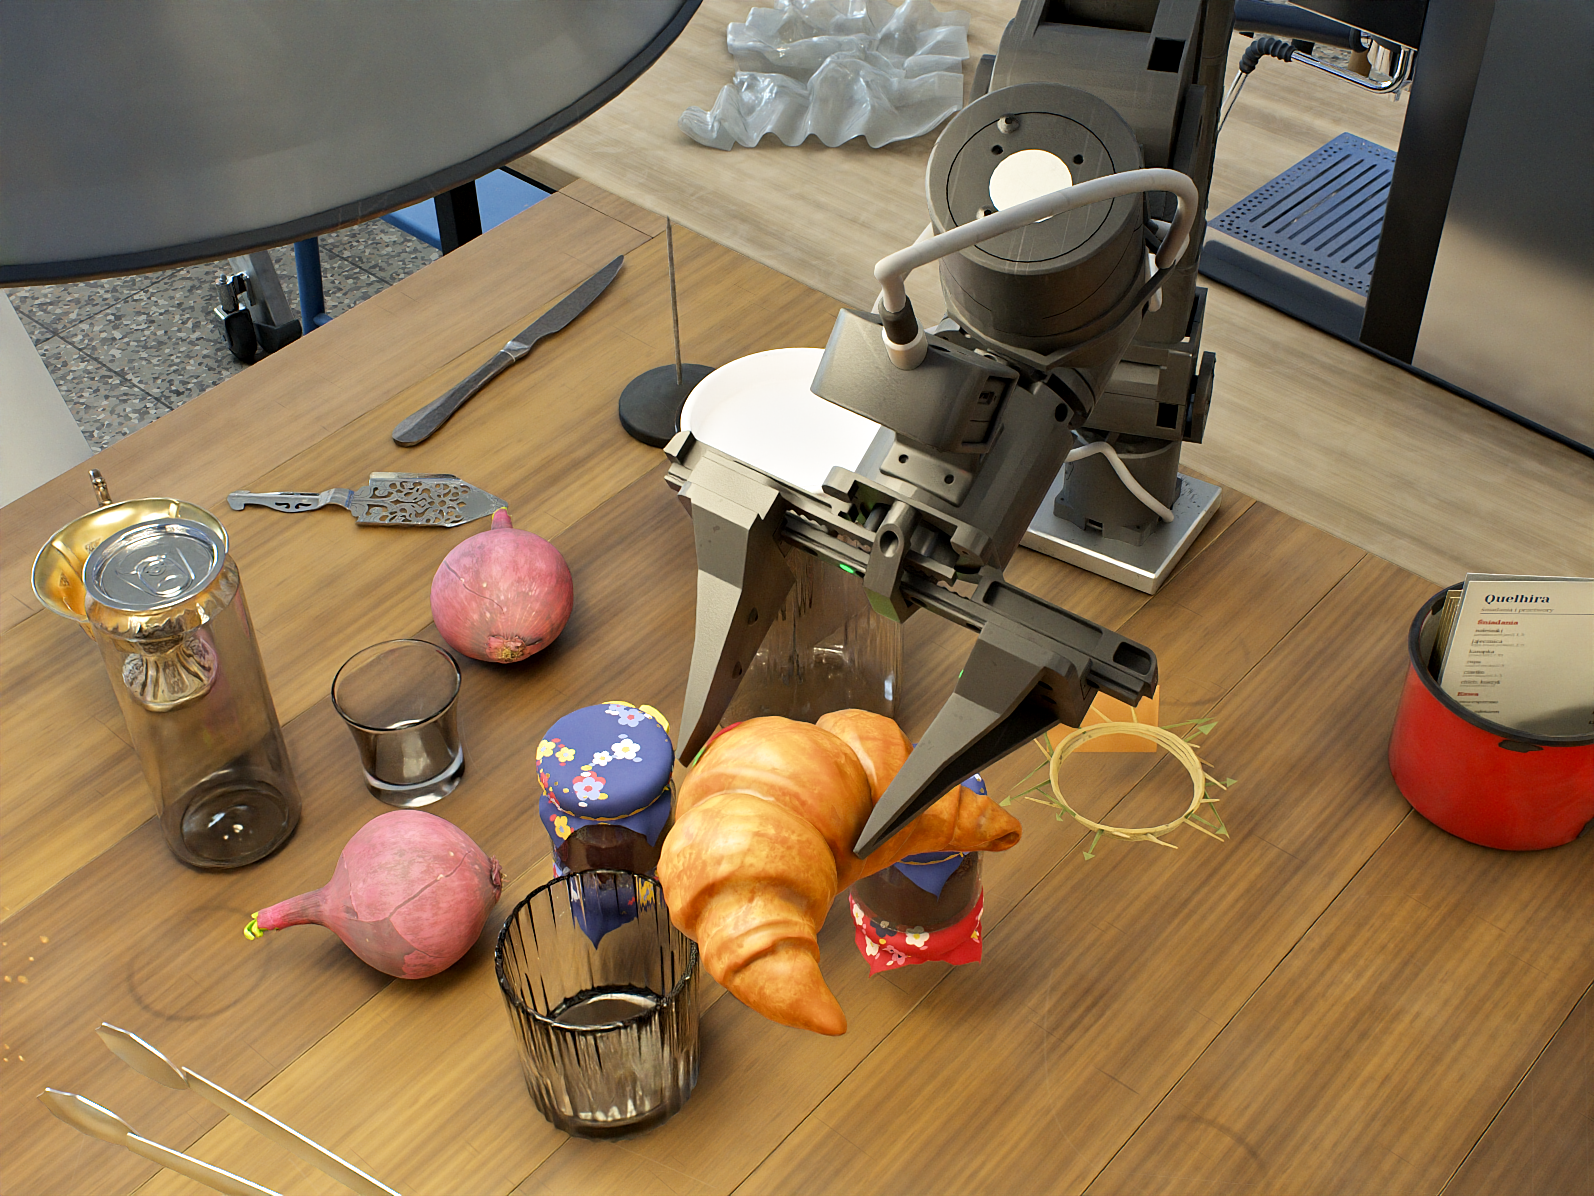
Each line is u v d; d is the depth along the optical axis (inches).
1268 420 62.92
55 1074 35.39
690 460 26.33
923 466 24.62
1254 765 40.02
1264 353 65.46
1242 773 39.87
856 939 35.05
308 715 41.59
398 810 39.64
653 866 35.04
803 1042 35.50
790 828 23.80
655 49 19.19
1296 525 45.22
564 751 34.11
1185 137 26.03
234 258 114.38
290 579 44.64
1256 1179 33.38
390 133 17.35
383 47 17.16
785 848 23.49
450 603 40.91
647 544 45.24
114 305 120.91
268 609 43.95
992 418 23.18
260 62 16.69
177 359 116.82
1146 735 37.66
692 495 25.05
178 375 115.69
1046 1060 35.13
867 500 25.25
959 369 21.77
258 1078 35.23
